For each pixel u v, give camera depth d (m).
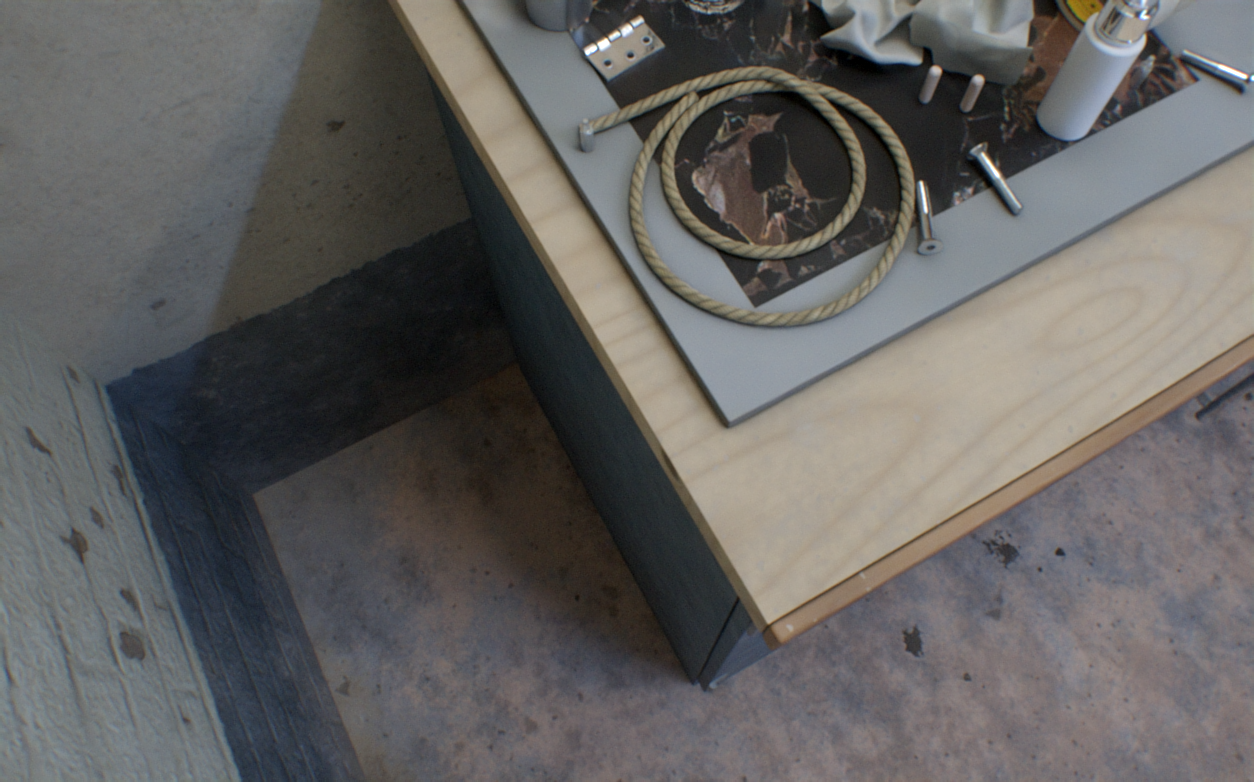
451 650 1.328
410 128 0.940
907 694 1.301
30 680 0.611
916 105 0.626
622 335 0.571
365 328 1.201
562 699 1.300
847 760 1.266
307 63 0.809
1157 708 1.289
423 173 1.007
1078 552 1.380
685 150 0.612
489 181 0.824
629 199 0.598
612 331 0.573
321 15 0.775
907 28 0.648
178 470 1.135
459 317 1.297
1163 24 0.657
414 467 1.439
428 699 1.301
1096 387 0.556
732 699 1.299
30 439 0.783
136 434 1.051
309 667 1.262
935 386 0.556
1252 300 0.579
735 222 0.589
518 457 1.445
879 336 0.557
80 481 0.842
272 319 1.086
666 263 0.578
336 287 1.097
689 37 0.651
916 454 0.539
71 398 0.915
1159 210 0.606
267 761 0.948
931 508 0.526
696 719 1.289
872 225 0.588
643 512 0.918
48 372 0.889
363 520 1.405
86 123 0.741
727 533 0.521
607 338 0.571
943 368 0.561
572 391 0.990
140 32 0.700
